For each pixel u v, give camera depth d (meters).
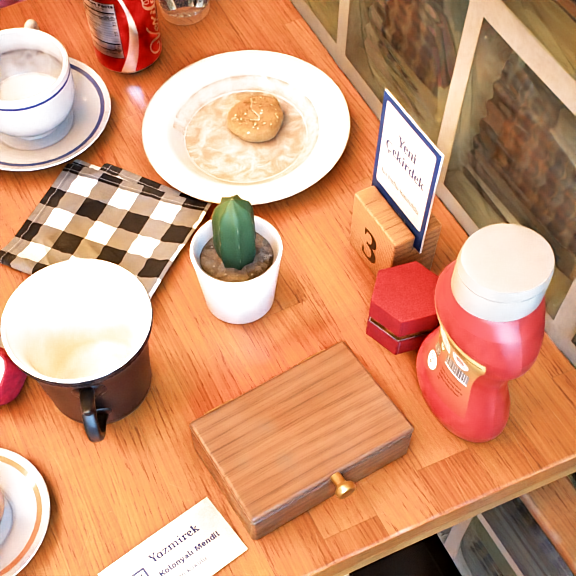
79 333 0.683
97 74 0.844
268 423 0.622
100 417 0.631
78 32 0.900
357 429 0.616
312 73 0.828
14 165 0.795
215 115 0.826
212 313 0.720
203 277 0.663
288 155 0.797
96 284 0.641
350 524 0.625
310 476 0.600
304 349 0.700
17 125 0.782
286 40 0.878
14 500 0.642
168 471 0.654
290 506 0.603
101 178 0.798
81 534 0.633
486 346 0.534
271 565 0.614
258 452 0.611
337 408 0.625
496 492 0.635
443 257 0.737
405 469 0.644
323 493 0.619
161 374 0.696
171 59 0.875
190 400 0.683
